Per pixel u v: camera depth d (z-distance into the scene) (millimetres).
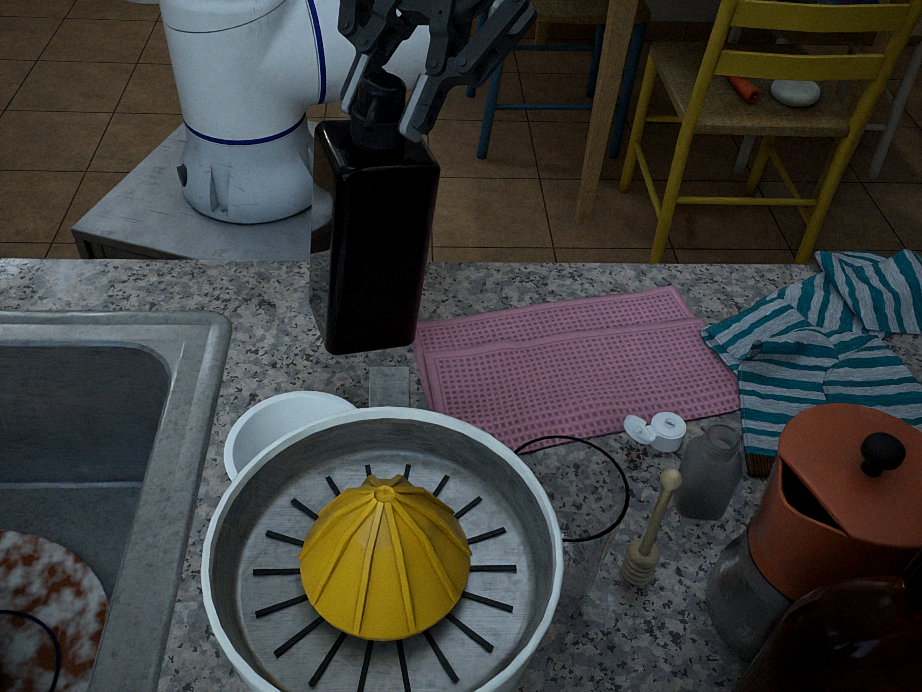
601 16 2255
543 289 744
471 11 514
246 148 1047
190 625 509
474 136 2636
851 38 2248
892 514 405
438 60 505
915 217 2431
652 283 756
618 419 636
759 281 765
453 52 524
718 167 2573
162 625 504
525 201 2400
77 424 728
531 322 711
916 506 409
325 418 396
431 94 510
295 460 395
